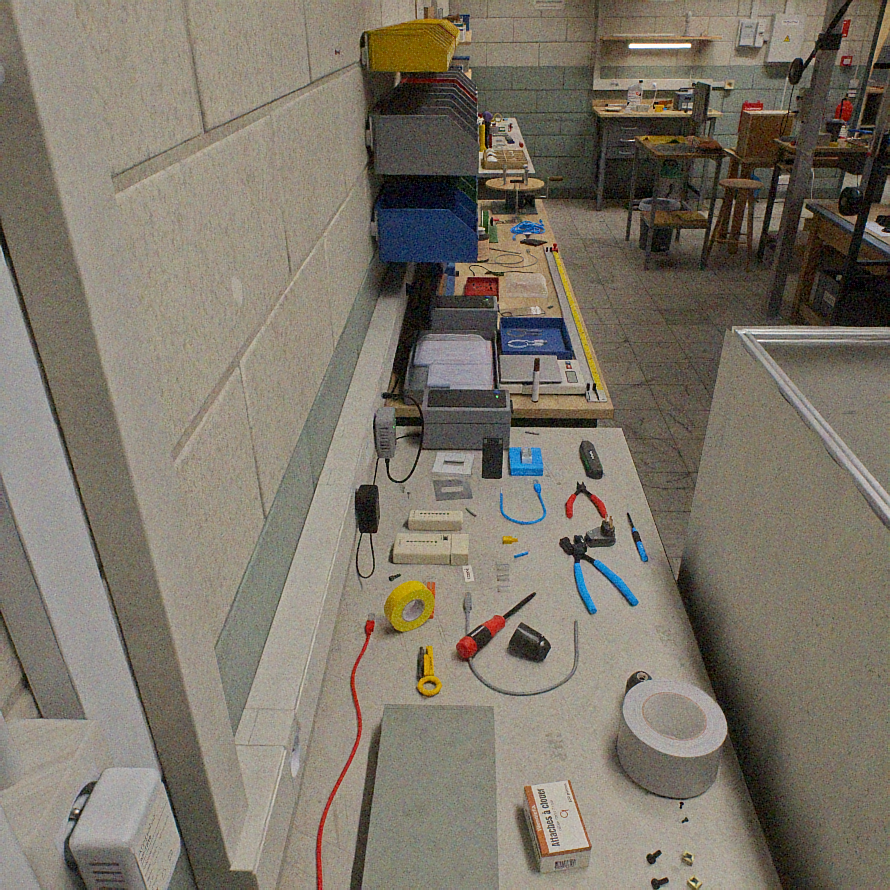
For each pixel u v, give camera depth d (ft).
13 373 1.147
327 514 3.638
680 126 25.353
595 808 3.181
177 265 2.016
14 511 1.153
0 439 1.117
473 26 24.063
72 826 1.227
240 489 2.582
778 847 3.246
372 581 4.444
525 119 25.377
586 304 17.218
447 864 2.834
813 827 2.963
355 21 5.022
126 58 1.713
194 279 2.141
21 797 1.162
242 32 2.567
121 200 1.693
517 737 3.492
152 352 1.861
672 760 3.105
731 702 3.857
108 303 1.383
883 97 10.993
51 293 1.304
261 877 2.210
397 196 6.212
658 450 11.566
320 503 3.719
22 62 1.126
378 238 5.906
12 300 1.143
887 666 2.455
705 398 13.081
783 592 3.247
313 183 3.734
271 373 2.982
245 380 2.646
